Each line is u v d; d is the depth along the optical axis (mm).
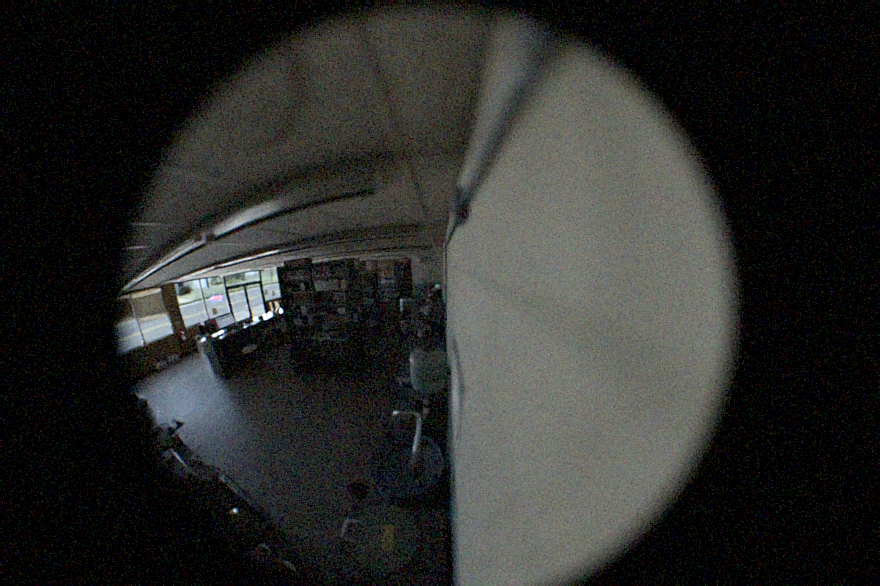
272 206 538
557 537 57
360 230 1631
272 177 408
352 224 1347
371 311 5119
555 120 76
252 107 143
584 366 84
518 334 188
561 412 98
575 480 66
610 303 68
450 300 1502
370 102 226
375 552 432
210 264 1791
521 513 112
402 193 790
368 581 316
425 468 1043
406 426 1454
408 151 430
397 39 103
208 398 2038
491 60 124
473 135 312
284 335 4995
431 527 643
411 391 1405
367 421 2383
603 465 52
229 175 301
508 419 194
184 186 230
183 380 2213
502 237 228
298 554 603
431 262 8210
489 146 182
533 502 99
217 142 172
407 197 853
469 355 536
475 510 271
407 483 925
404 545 479
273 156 308
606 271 69
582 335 89
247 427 1788
